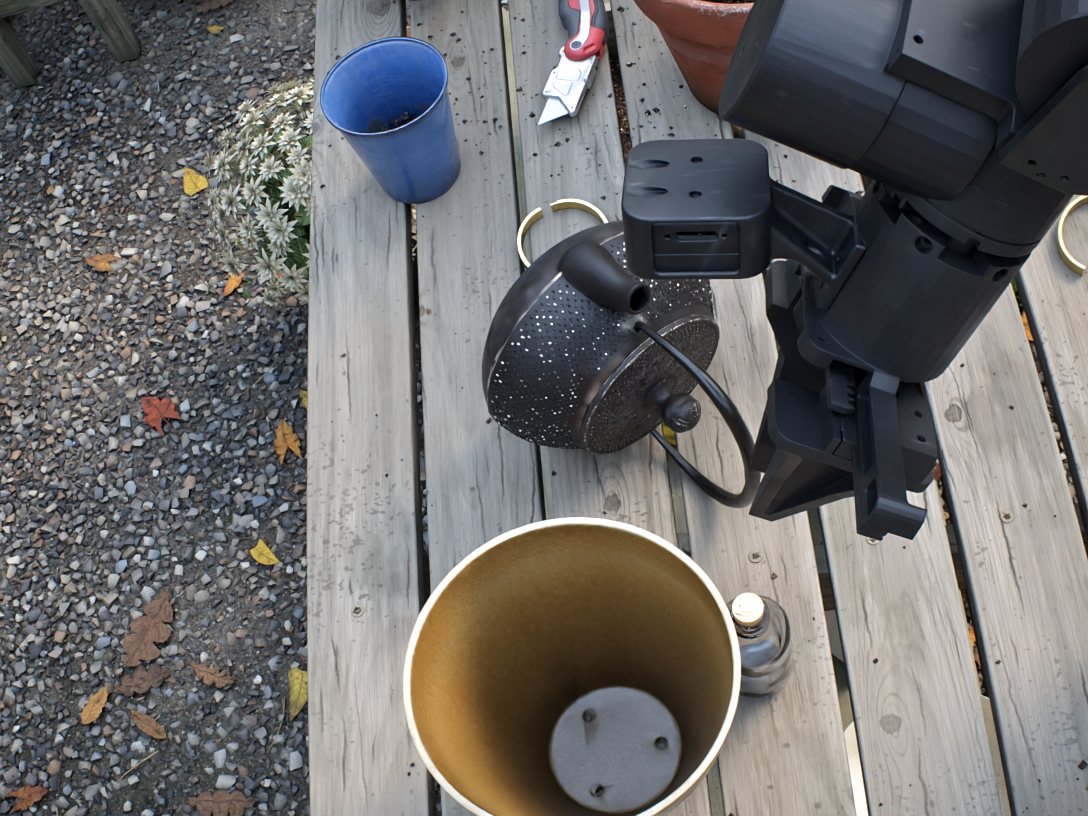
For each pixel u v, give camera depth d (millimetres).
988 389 783
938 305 426
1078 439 757
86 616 1739
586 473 809
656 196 431
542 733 724
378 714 761
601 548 639
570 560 652
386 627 786
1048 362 784
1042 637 706
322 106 864
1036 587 721
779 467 484
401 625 785
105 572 1766
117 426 1883
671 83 941
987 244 407
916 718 700
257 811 1573
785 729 712
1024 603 718
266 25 2213
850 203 448
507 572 646
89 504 1828
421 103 926
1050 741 679
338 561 812
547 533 628
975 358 795
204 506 1787
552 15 995
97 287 2011
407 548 808
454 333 875
